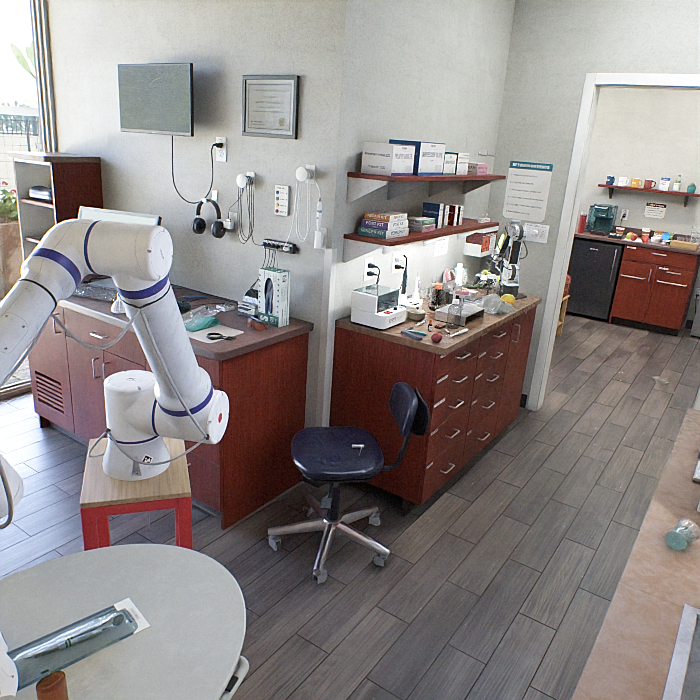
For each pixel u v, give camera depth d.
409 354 2.657
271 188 2.799
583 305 6.626
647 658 1.004
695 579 1.205
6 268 5.683
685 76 3.221
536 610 2.354
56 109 3.596
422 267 3.457
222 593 1.168
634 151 6.451
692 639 1.051
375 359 2.768
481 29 3.353
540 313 4.001
